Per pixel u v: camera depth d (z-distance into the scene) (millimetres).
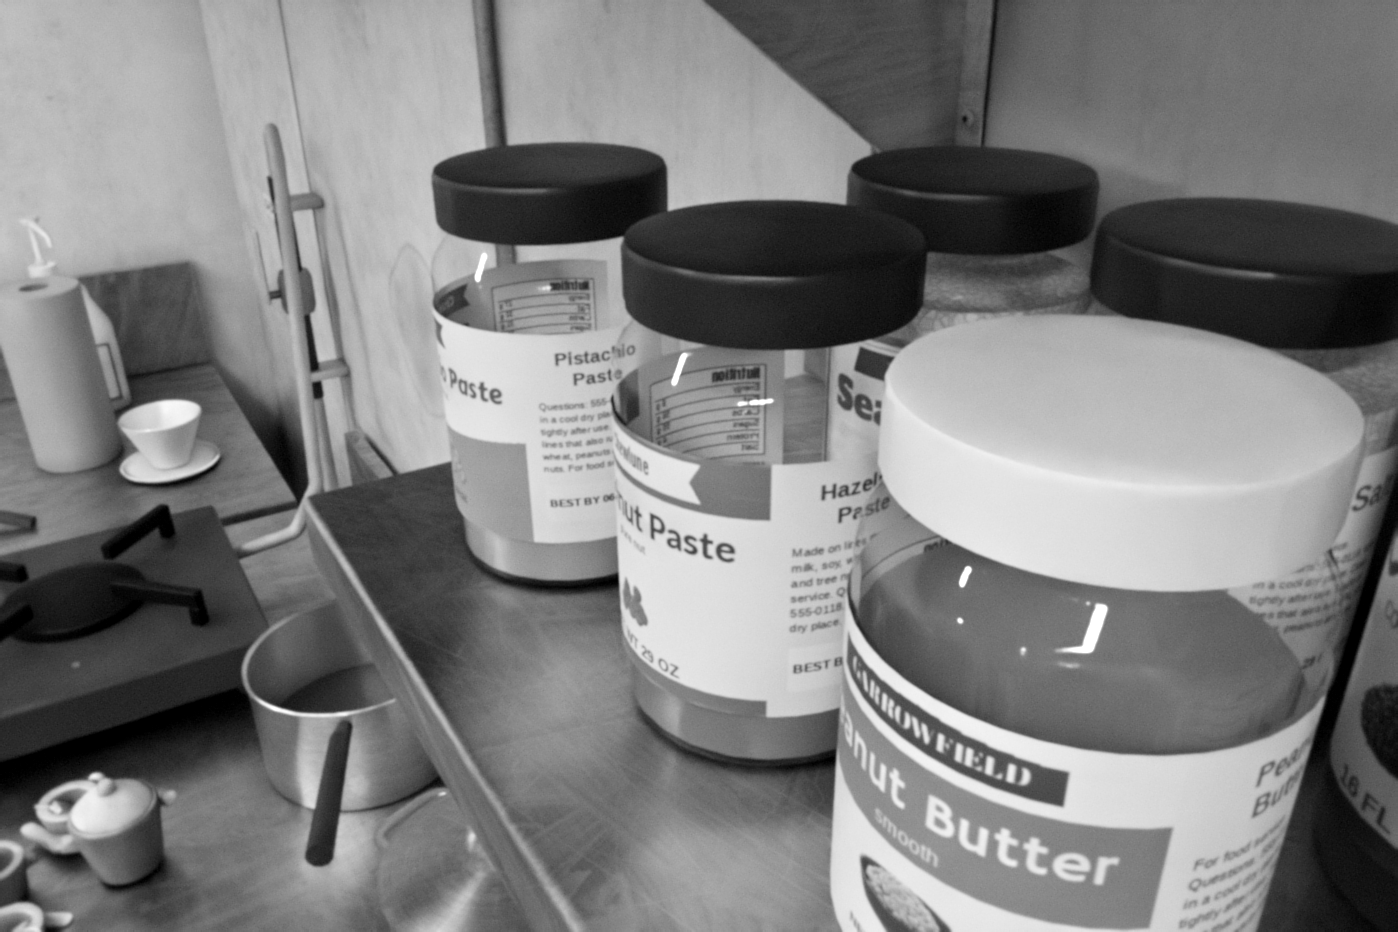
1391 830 270
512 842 317
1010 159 397
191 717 1214
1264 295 274
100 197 2015
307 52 1417
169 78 2000
